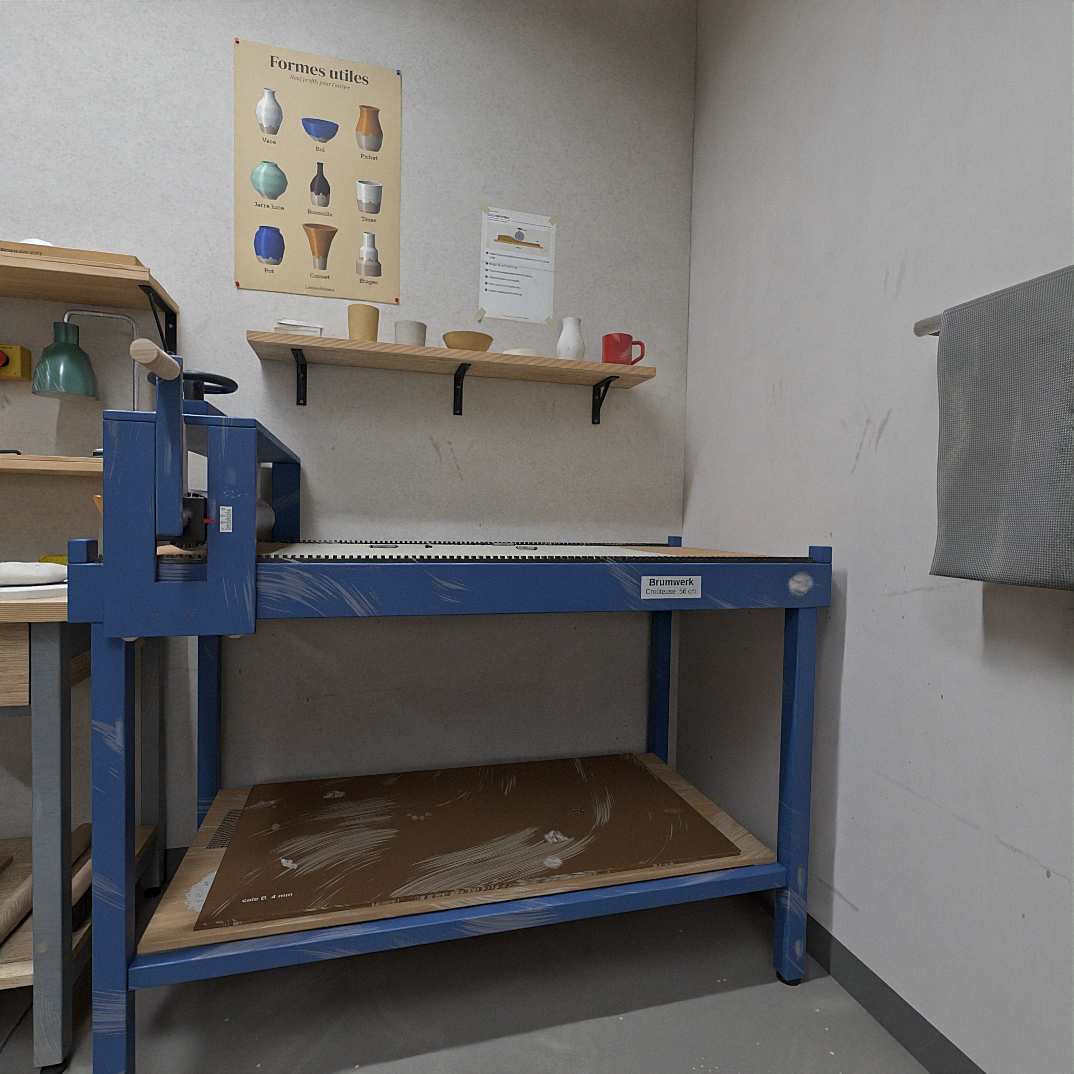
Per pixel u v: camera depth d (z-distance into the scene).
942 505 0.943
